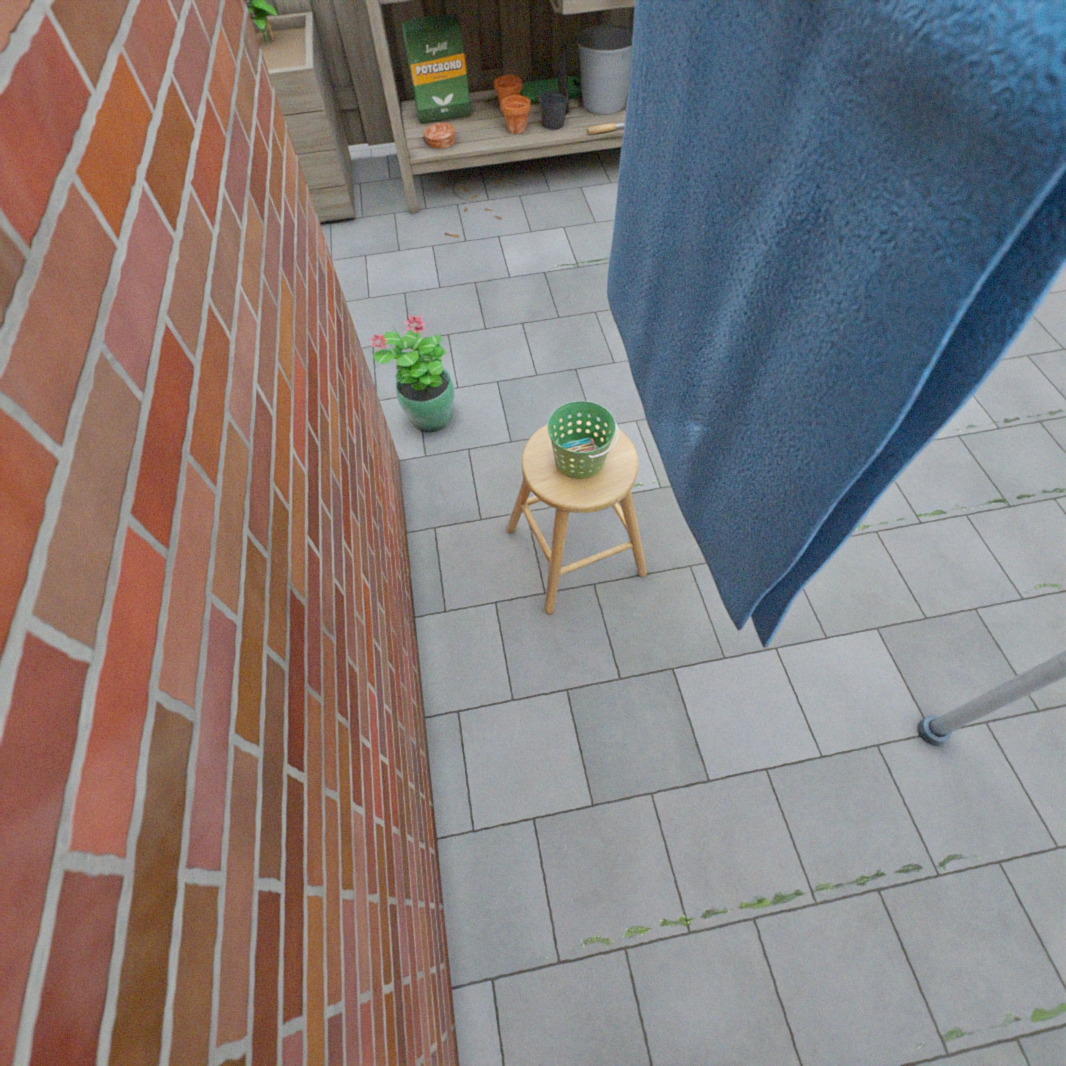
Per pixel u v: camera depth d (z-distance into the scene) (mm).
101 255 469
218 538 585
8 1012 279
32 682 327
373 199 2997
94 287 452
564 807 1542
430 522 2002
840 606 1803
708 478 591
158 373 525
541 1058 1290
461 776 1589
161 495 494
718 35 430
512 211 2907
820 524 421
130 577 432
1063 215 244
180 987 406
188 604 506
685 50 473
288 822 630
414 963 1057
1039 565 1852
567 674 1722
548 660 1745
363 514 1318
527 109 2728
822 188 344
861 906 1413
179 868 428
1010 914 1396
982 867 1446
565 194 2967
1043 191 223
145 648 434
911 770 1562
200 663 508
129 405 470
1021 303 269
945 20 241
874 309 313
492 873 1471
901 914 1403
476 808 1548
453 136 2759
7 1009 278
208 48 823
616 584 1863
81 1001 321
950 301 271
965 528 1927
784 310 406
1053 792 1525
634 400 2254
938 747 1589
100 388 436
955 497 1989
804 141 351
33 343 375
